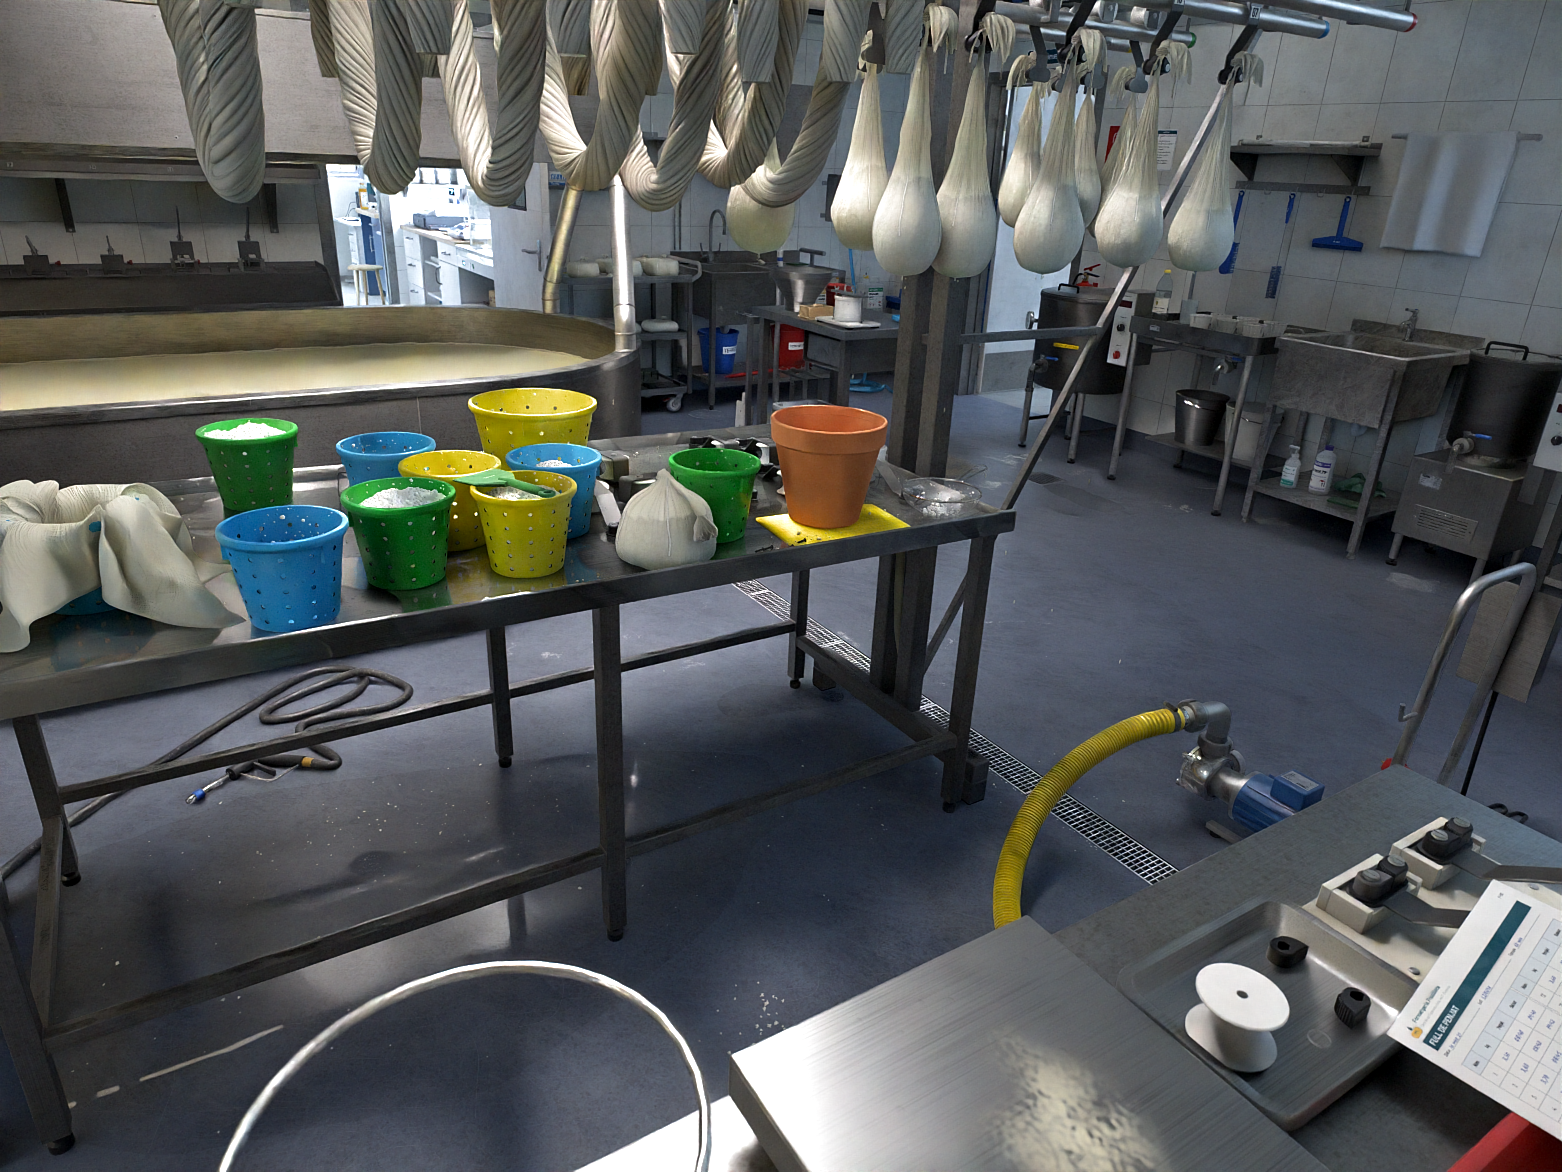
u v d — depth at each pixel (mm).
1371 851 1094
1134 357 5272
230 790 2562
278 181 4976
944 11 1903
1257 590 4118
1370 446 4947
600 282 5938
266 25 3011
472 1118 1727
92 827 2403
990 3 2020
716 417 6472
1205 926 930
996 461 5778
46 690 1358
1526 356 3943
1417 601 4082
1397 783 1222
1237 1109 700
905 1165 650
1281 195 5109
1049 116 6904
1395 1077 817
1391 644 3685
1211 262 2568
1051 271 2318
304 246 5582
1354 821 1145
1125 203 2392
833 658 2986
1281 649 3606
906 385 2556
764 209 2279
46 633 1521
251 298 5061
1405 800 1189
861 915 2235
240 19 1287
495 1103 1756
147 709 2905
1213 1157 665
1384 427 4287
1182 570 4293
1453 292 4520
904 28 1600
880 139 2424
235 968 1709
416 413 3039
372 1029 1891
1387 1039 815
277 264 5530
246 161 1418
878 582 2808
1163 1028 818
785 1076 709
